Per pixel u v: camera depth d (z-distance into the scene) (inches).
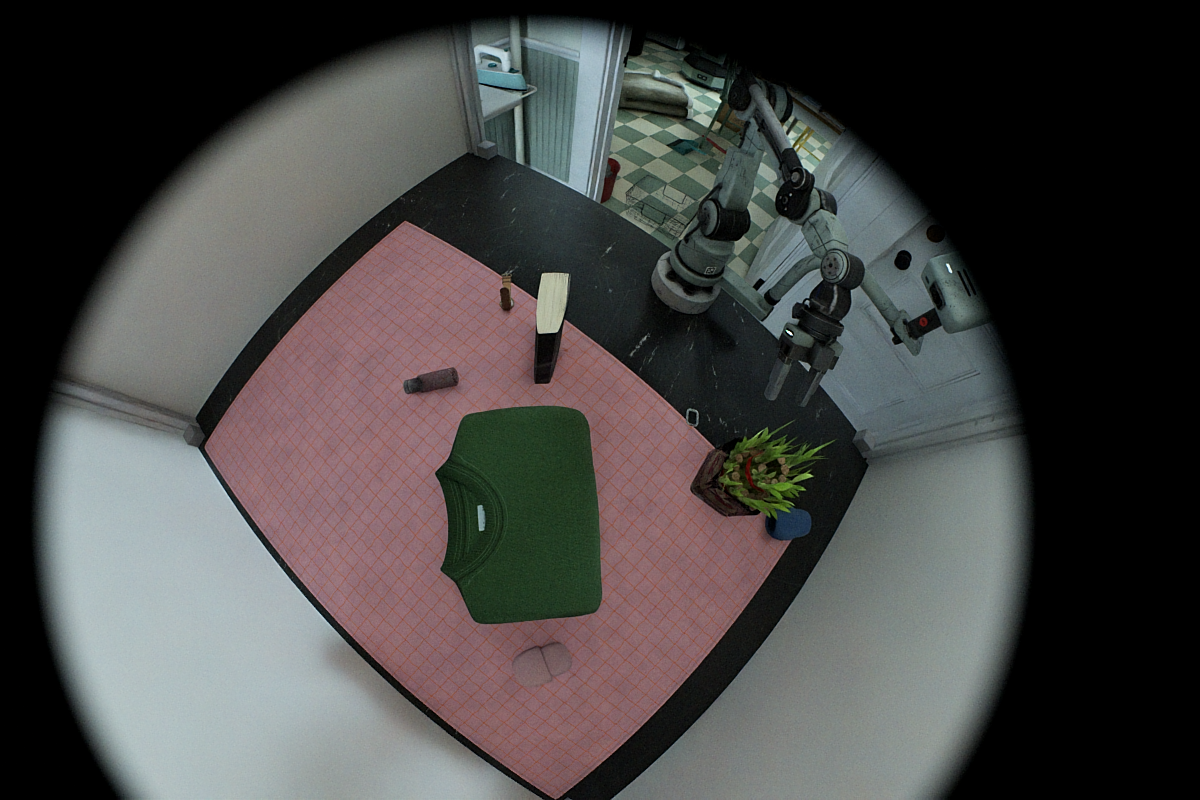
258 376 23.94
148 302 13.56
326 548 23.37
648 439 23.55
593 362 23.77
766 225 61.41
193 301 16.75
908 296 26.77
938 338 26.69
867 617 15.45
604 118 34.40
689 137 62.82
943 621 10.36
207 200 12.16
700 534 23.29
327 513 23.47
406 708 21.98
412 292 24.08
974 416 12.28
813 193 8.57
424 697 22.95
